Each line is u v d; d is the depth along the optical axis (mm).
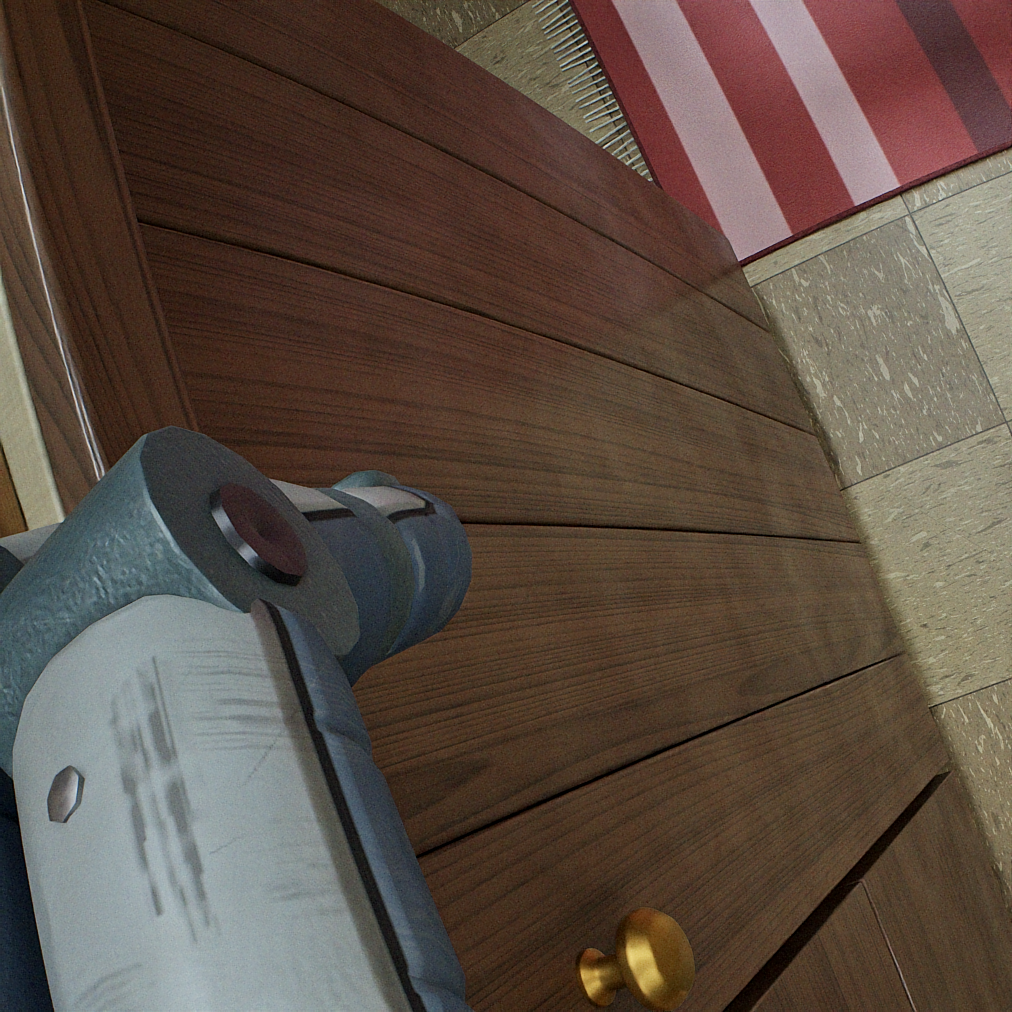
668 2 928
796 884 551
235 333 283
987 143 892
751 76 932
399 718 311
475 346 418
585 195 598
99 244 210
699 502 601
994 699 1045
